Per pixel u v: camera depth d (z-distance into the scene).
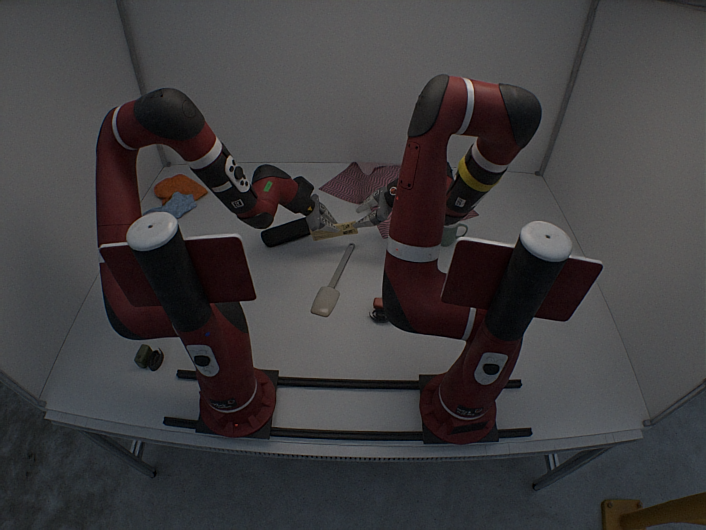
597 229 1.331
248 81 1.505
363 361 1.113
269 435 0.934
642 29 0.956
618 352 1.126
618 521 1.417
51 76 0.947
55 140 1.015
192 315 0.649
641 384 1.031
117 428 0.941
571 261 0.580
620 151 1.159
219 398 0.835
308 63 1.451
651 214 1.017
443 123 0.622
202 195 1.630
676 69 0.845
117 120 0.684
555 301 0.649
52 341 1.053
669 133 0.905
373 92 1.544
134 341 1.131
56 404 0.963
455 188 0.886
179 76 1.471
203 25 1.313
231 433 0.920
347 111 1.612
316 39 1.376
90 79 1.139
